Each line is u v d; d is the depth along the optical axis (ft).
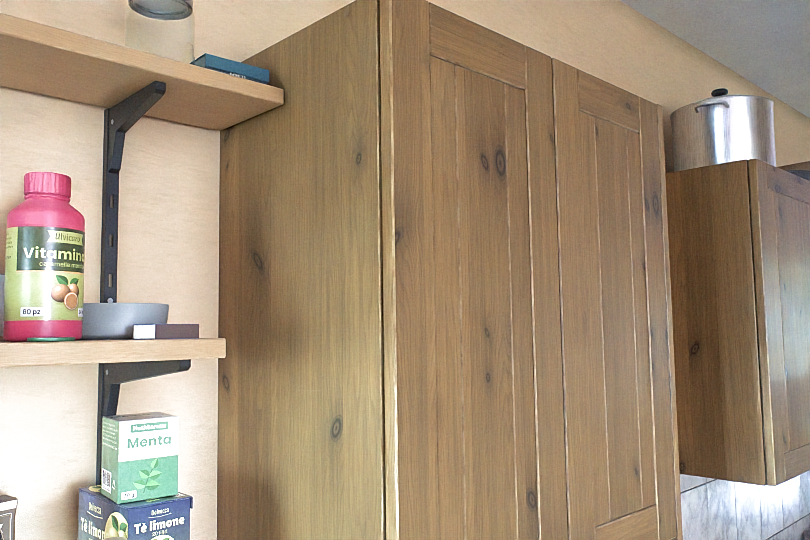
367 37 2.549
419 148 2.526
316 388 2.666
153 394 2.989
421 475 2.415
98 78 2.564
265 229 2.975
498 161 2.855
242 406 3.038
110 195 2.884
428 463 2.442
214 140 3.280
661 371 3.685
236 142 3.183
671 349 3.783
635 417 3.476
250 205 3.071
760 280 5.101
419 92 2.547
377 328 2.433
